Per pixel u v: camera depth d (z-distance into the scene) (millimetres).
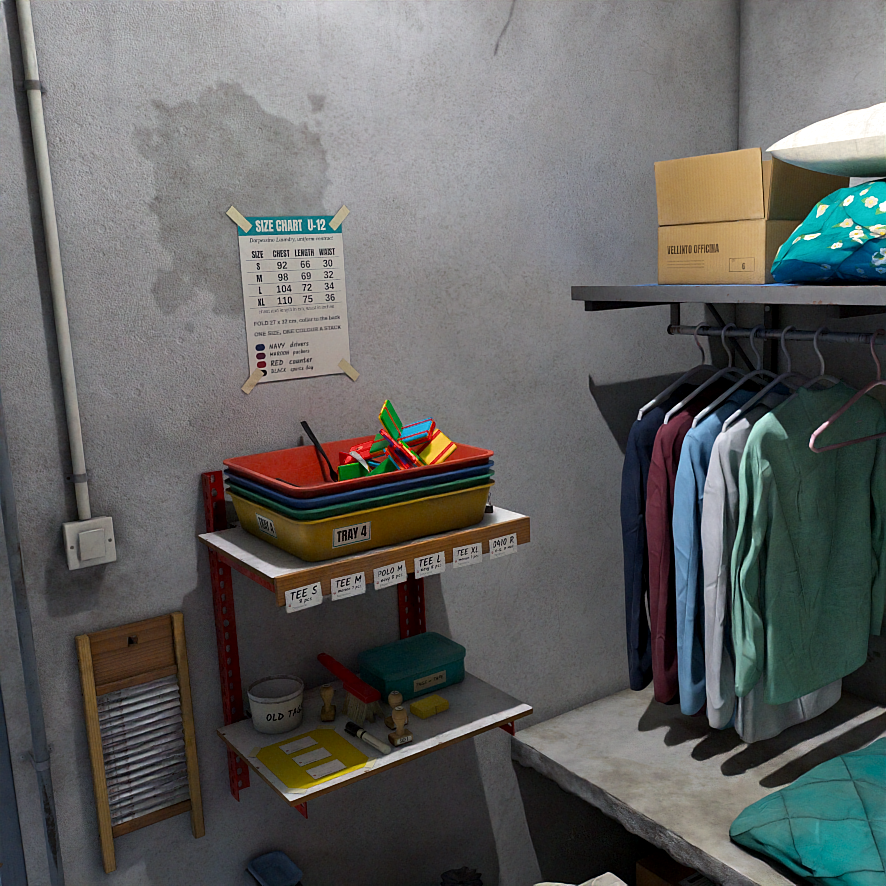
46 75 1514
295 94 1751
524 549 2211
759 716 2066
